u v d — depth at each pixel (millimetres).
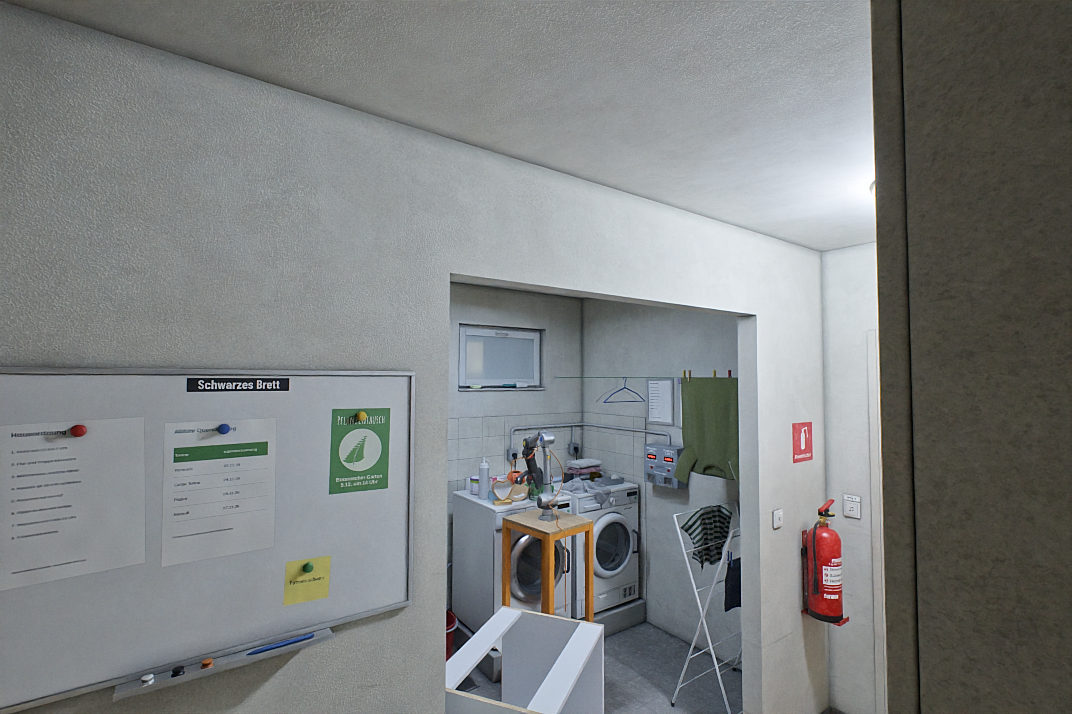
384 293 1342
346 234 1289
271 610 1153
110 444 998
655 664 3153
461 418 3678
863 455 2578
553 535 2639
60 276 972
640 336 3840
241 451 1128
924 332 264
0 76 933
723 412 2889
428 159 1428
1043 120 230
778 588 2419
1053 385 225
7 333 928
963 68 254
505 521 2888
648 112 1322
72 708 963
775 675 2380
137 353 1037
